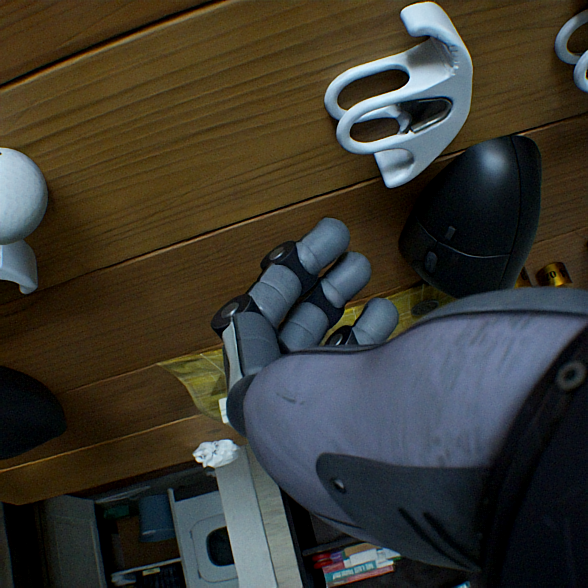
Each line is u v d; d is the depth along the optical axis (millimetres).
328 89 303
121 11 241
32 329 436
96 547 3684
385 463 96
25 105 269
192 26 256
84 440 654
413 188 397
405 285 515
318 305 193
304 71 293
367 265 196
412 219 414
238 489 2122
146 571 3873
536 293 86
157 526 3998
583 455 54
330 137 338
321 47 283
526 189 369
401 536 106
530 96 343
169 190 345
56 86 265
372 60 296
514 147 366
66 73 261
